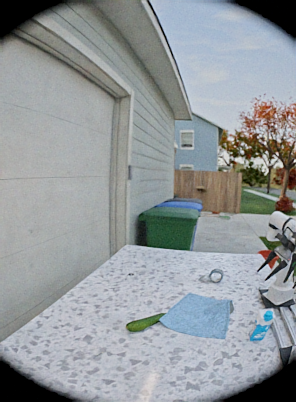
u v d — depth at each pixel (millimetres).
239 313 723
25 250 1087
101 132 1936
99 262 2059
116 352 517
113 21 1345
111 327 662
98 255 2034
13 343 426
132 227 2516
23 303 995
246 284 984
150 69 2561
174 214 2393
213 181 8347
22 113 960
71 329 610
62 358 437
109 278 1094
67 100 1344
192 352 517
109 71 1537
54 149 1310
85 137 1678
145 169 2882
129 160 2219
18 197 1032
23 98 931
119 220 2260
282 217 815
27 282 1066
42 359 402
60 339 536
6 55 660
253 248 3857
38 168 1184
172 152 4882
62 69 1184
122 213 2241
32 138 1090
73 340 547
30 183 1127
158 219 2409
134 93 2227
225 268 1228
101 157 1984
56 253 1389
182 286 1023
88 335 593
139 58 2223
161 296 923
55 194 1372
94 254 1949
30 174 1119
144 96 2588
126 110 2104
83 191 1735
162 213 2436
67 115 1391
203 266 1281
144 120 2684
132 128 2283
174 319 723
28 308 1031
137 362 473
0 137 837
